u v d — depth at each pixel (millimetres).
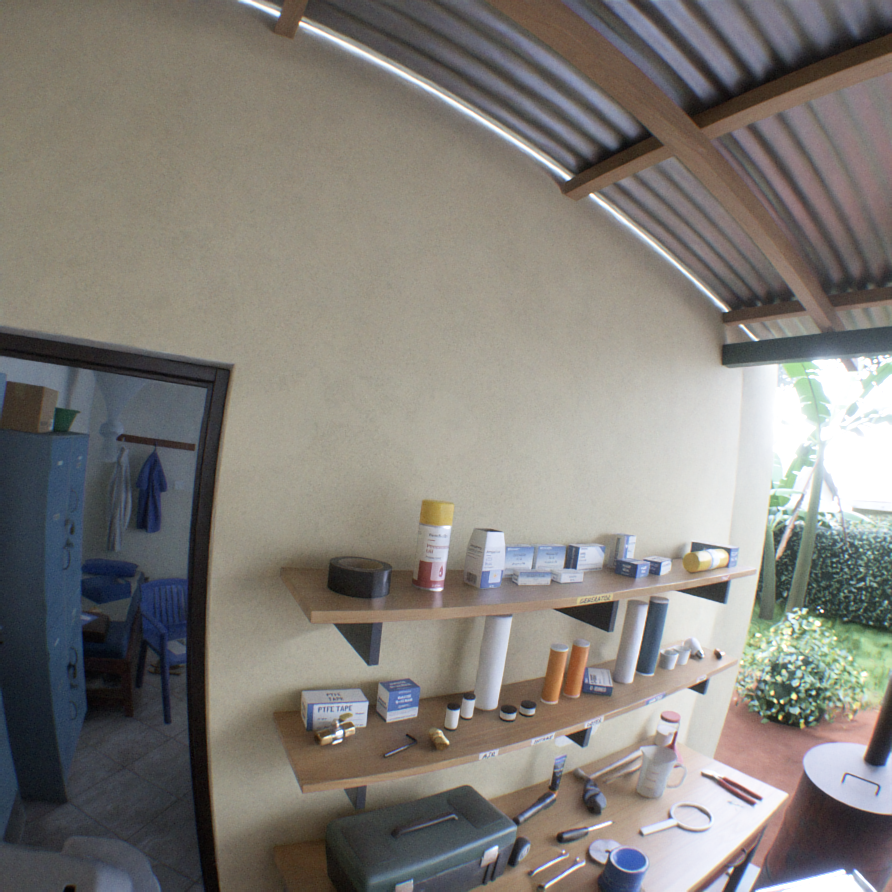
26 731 1391
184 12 731
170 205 775
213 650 830
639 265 1453
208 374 912
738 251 1351
